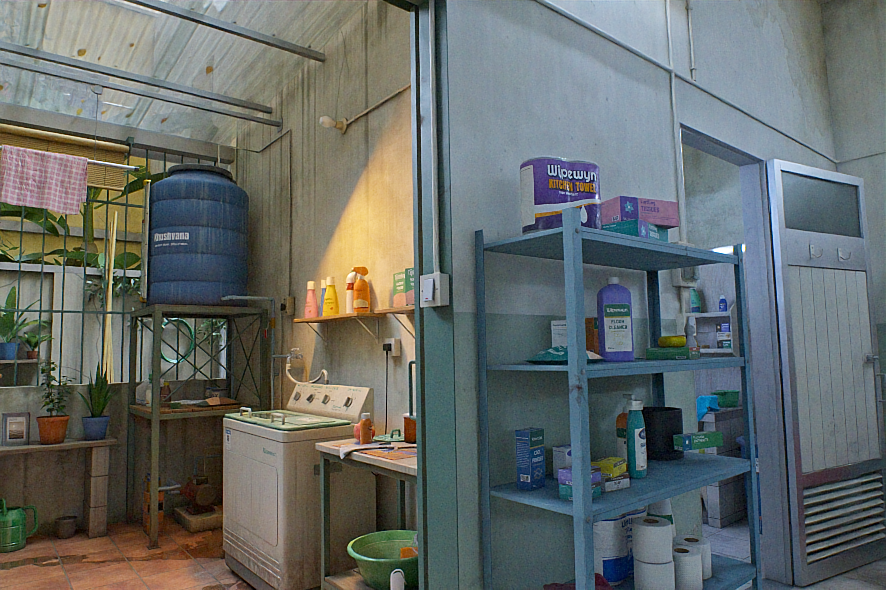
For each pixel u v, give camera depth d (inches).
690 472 65.05
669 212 68.16
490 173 65.43
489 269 64.09
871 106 135.95
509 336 65.18
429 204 63.99
